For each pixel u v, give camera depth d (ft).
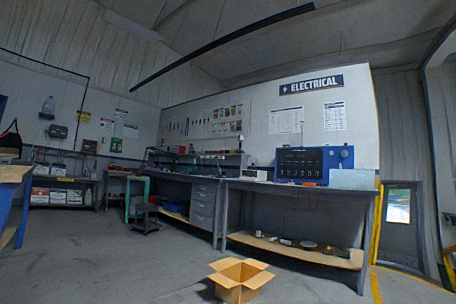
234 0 10.500
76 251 4.939
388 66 13.089
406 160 11.842
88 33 10.493
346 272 5.047
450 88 10.573
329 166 6.252
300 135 7.780
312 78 7.723
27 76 8.001
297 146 7.799
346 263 4.503
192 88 18.236
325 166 6.345
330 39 12.168
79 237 6.050
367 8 8.751
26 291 3.103
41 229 5.735
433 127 9.854
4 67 7.390
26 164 3.613
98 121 11.588
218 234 7.456
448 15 8.576
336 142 6.772
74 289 3.267
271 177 8.363
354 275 4.780
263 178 7.722
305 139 7.614
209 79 20.120
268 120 8.897
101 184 11.624
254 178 7.250
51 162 9.170
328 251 5.329
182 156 12.691
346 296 3.792
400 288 4.022
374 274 4.682
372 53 11.683
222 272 4.349
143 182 14.108
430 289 4.144
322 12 9.800
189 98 17.956
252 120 9.491
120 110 12.803
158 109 15.309
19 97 7.770
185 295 3.994
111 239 6.687
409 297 3.758
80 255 4.774
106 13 7.994
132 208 9.423
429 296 3.904
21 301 2.924
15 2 7.789
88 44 10.672
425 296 3.878
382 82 13.653
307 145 7.523
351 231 5.853
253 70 18.580
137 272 4.707
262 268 4.495
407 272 10.281
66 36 9.422
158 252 6.357
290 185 5.623
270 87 9.076
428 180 10.640
